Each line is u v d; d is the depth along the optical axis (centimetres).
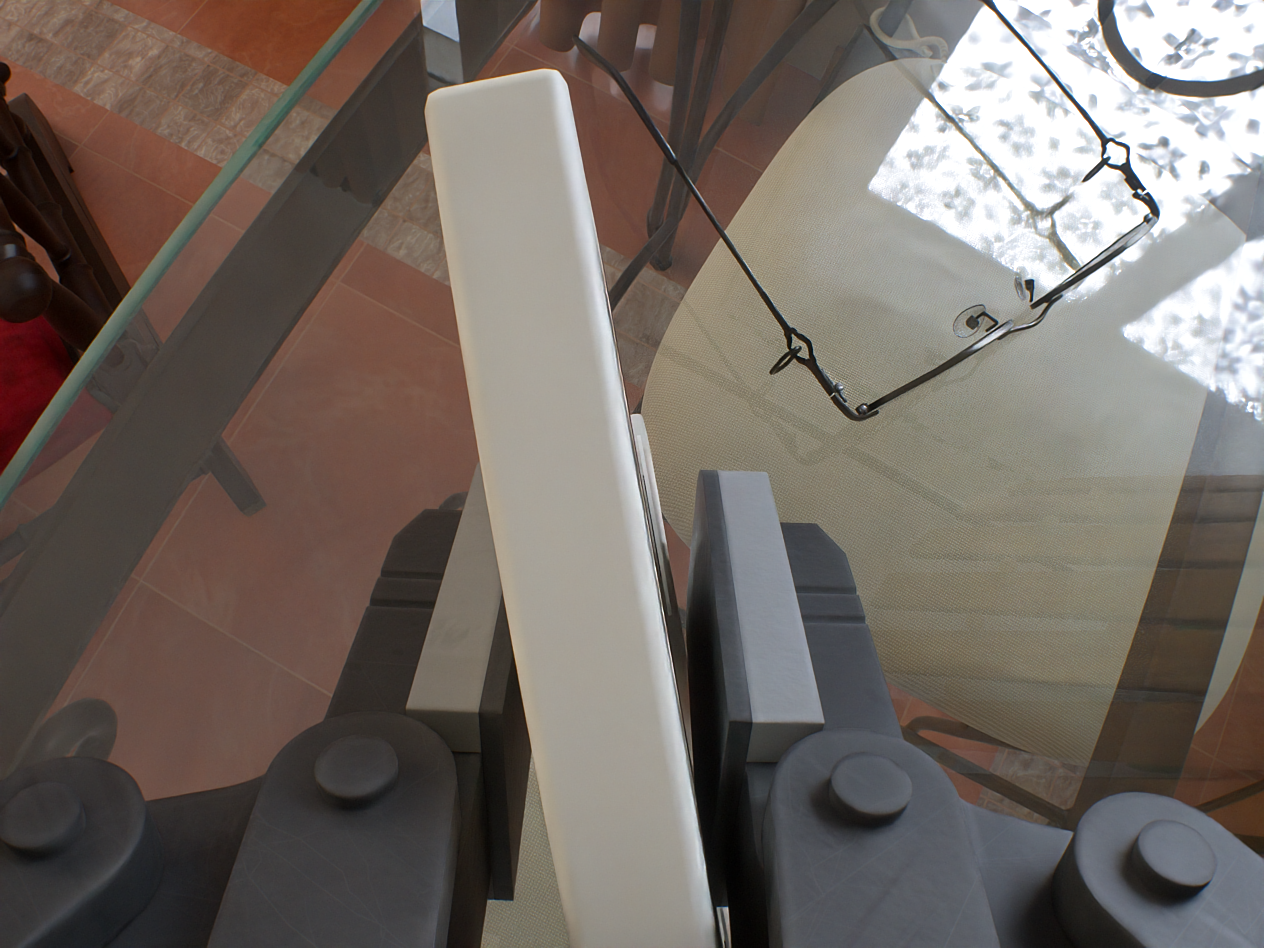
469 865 5.9
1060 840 5.8
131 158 106.2
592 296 5.2
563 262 5.2
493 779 6.5
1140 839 5.1
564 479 5.2
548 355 5.2
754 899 5.9
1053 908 5.4
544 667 5.1
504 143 5.2
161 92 109.0
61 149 104.2
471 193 5.2
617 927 5.1
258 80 110.8
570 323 5.2
